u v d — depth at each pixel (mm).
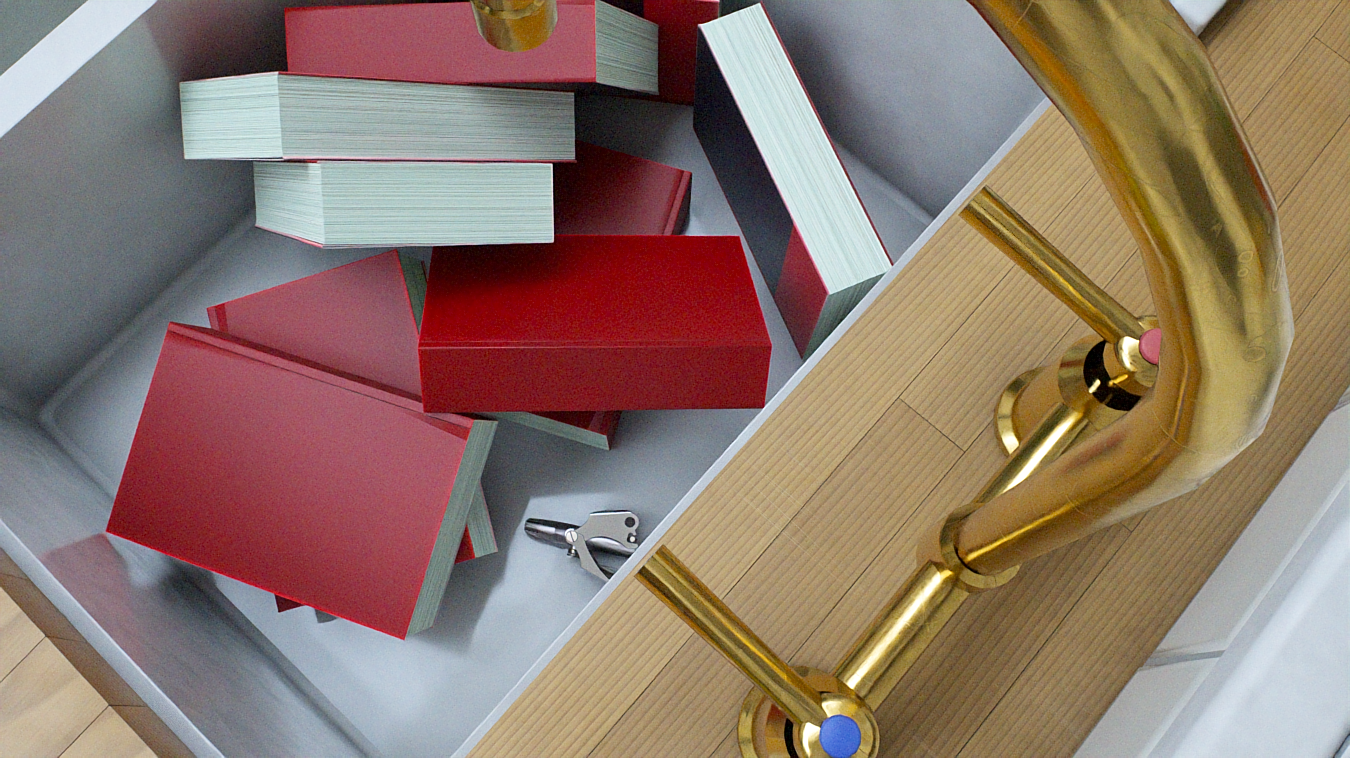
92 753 483
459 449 654
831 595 504
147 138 699
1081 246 551
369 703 741
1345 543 320
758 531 511
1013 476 446
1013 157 563
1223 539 512
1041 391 477
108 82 644
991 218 420
